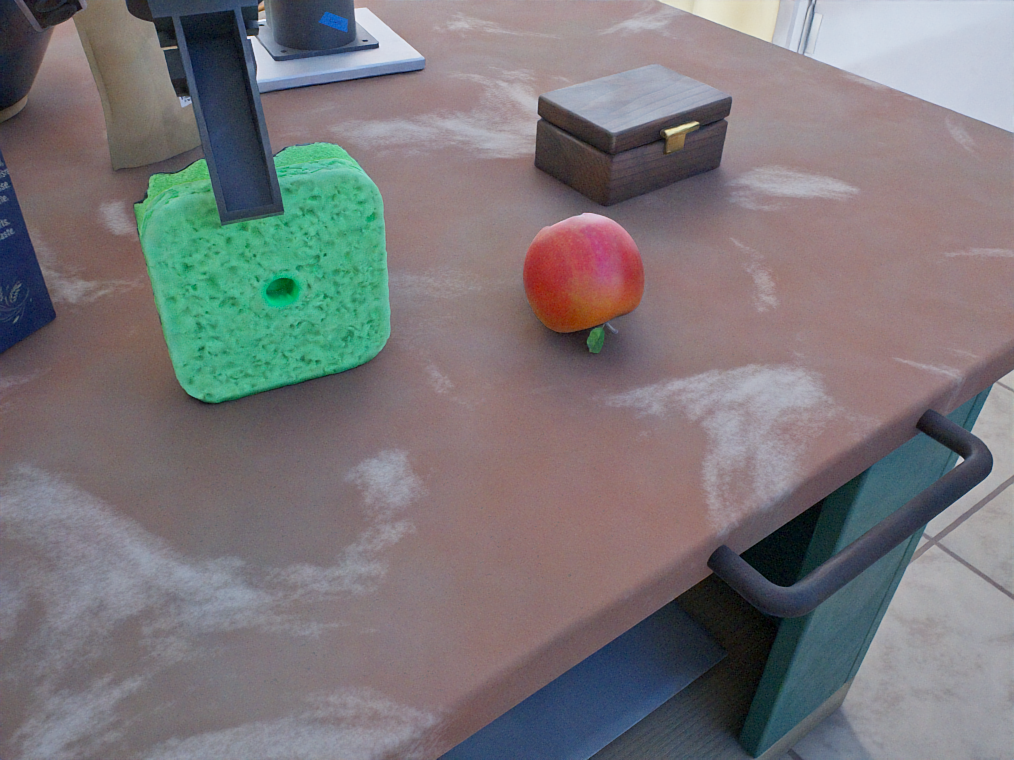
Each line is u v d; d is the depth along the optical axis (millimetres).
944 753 997
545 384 443
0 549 354
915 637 1114
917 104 735
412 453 403
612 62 789
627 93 603
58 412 417
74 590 340
